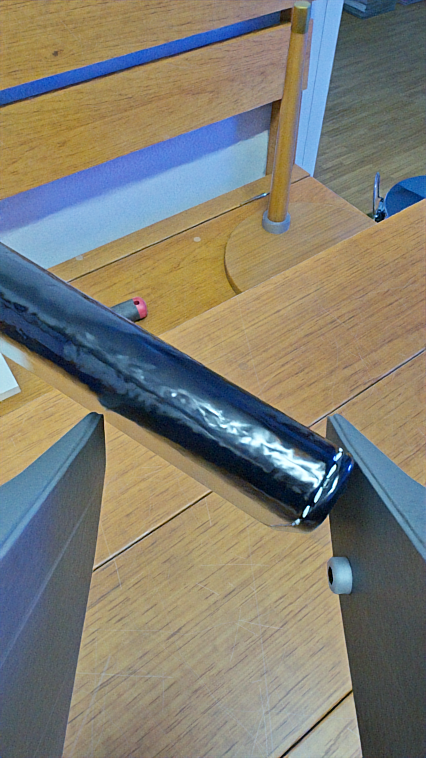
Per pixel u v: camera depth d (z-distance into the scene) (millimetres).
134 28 706
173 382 83
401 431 370
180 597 302
